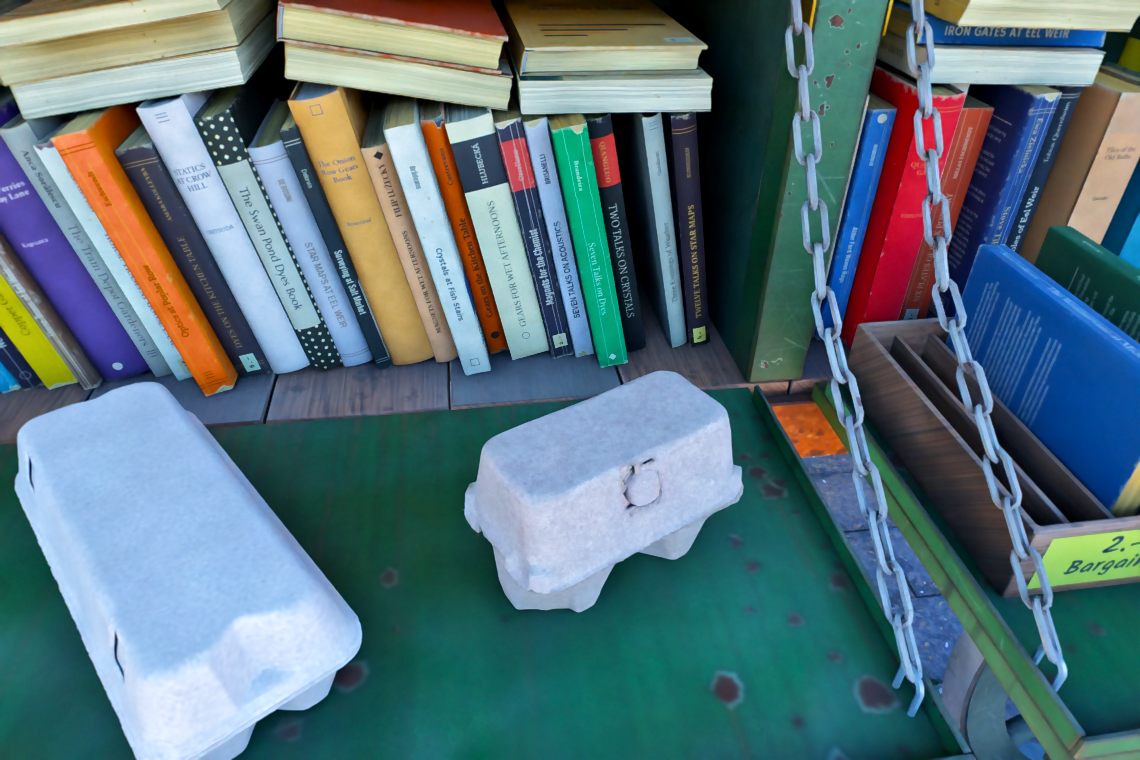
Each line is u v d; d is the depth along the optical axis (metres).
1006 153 0.591
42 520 0.420
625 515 0.401
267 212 0.559
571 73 0.542
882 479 0.537
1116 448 0.446
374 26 0.503
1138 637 0.435
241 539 0.376
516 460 0.394
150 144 0.516
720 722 0.388
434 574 0.462
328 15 0.494
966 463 0.477
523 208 0.581
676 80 0.545
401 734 0.380
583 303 0.636
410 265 0.597
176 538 0.376
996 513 0.453
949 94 0.559
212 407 0.601
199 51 0.508
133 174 0.525
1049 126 0.615
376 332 0.624
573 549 0.388
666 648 0.423
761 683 0.407
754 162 0.587
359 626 0.382
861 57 0.494
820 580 0.463
